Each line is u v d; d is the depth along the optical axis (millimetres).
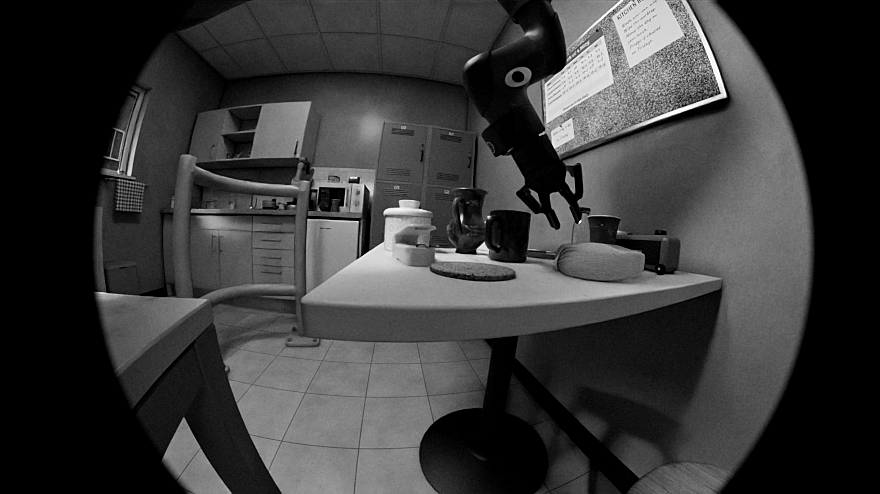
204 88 1256
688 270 373
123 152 587
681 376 339
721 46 181
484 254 532
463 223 480
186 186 523
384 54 1772
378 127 2164
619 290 183
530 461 547
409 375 1087
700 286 233
